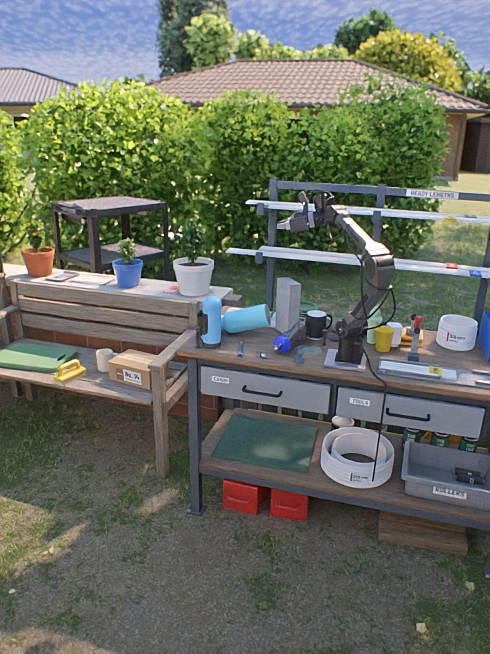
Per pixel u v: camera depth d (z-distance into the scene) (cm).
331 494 201.8
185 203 512.5
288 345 191.1
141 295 278.4
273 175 559.4
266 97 596.6
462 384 171.8
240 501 219.4
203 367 196.7
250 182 582.6
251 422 242.8
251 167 568.4
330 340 207.3
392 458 206.5
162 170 475.5
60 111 459.5
